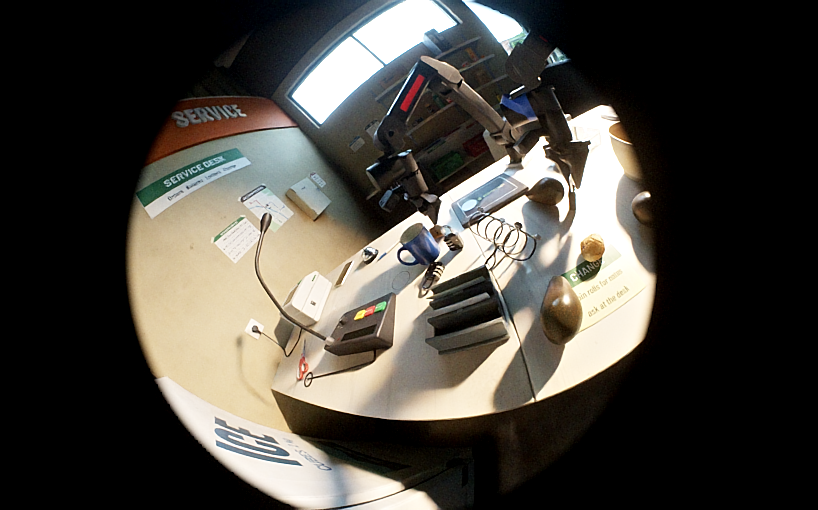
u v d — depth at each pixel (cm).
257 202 102.2
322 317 70.2
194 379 32.1
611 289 12.1
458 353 25.7
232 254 75.1
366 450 51.3
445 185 214.4
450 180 214.7
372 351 38.9
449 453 45.6
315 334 40.5
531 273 25.0
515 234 32.5
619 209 14.2
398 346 35.2
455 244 41.7
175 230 46.7
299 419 60.1
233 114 93.8
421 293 41.7
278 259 101.7
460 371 23.2
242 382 50.4
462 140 196.1
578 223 21.5
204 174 67.5
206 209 66.5
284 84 145.7
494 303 23.0
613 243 14.1
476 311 24.8
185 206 53.9
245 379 52.4
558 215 26.1
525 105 18.2
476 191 51.4
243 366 55.2
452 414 18.7
